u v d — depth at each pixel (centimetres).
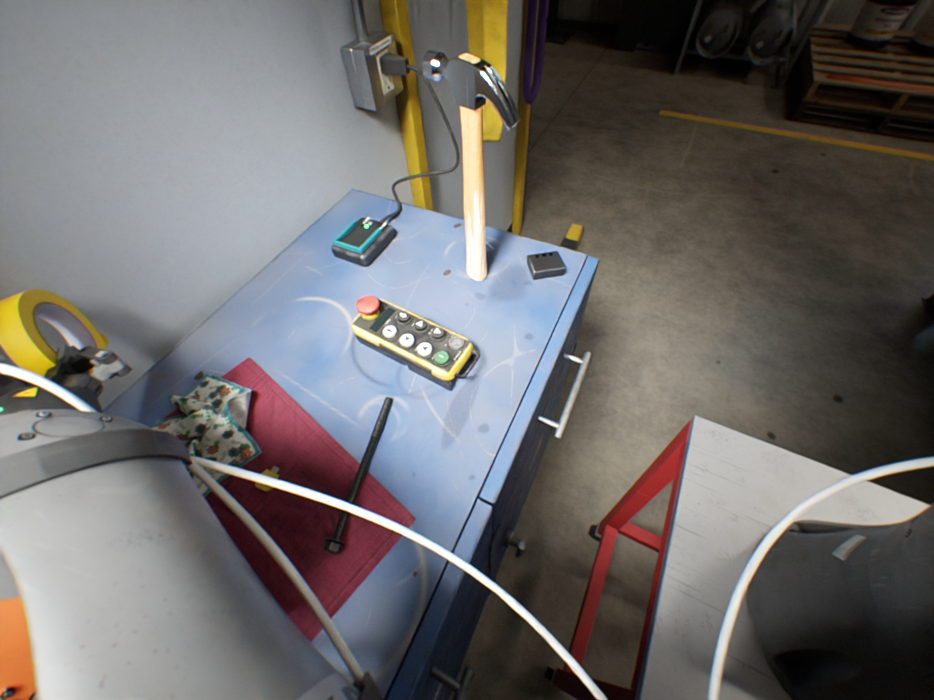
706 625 49.2
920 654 33.7
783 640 45.3
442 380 55.0
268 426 53.8
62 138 44.9
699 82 327.8
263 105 65.0
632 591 118.5
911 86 254.3
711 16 314.8
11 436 20.2
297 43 66.9
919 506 56.6
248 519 25.6
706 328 176.2
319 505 47.4
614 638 112.0
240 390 57.1
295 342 62.4
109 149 49.0
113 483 19.8
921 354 164.8
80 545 17.3
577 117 297.7
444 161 124.2
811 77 273.2
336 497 47.9
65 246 48.3
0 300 44.7
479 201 56.7
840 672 40.8
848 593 40.1
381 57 76.9
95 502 18.7
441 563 43.5
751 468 60.5
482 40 92.0
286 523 46.3
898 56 283.5
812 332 173.2
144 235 55.6
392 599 41.7
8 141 41.4
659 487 81.9
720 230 215.6
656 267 200.0
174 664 16.0
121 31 46.5
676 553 54.0
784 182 240.3
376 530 45.6
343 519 45.0
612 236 215.3
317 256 74.4
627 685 106.0
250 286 70.1
